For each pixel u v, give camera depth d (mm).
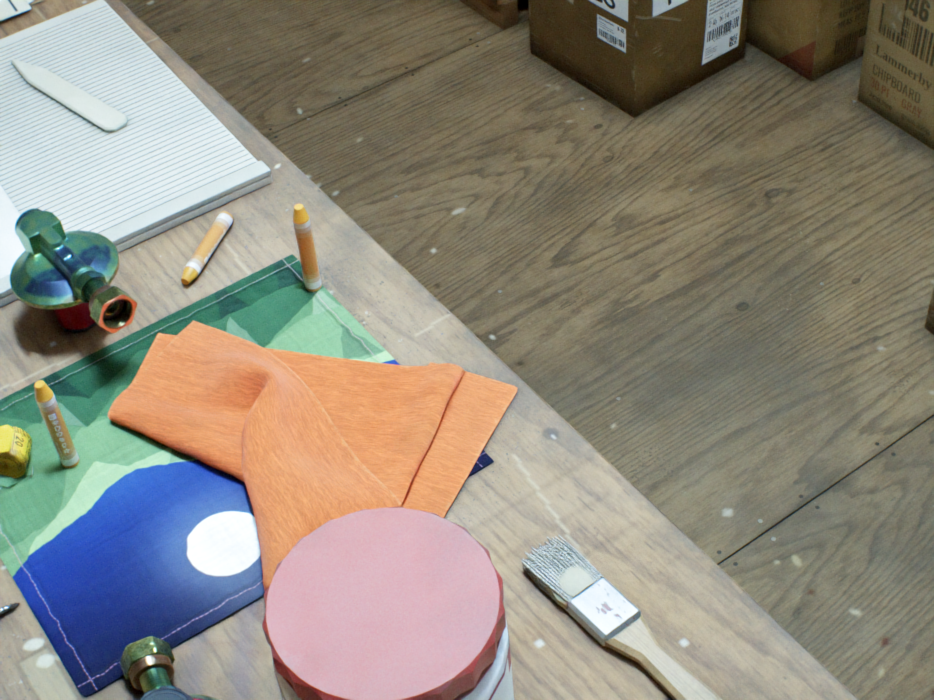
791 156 2449
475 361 897
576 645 744
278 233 1000
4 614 782
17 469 846
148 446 863
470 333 915
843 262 2249
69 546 813
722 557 1863
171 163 1055
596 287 2248
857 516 1892
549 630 752
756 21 2647
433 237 2361
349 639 597
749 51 2685
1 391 908
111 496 837
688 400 2064
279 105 2664
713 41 2574
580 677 730
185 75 1152
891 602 1790
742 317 2177
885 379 2064
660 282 2245
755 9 2631
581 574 762
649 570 775
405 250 2343
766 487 1940
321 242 989
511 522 805
